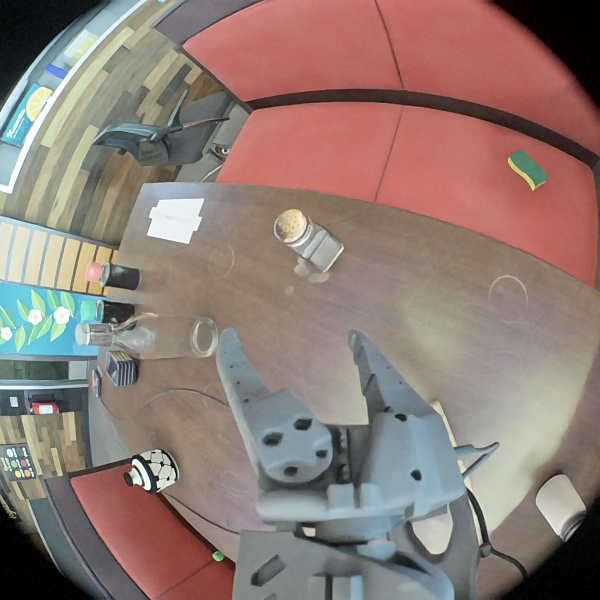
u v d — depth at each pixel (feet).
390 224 0.972
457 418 0.762
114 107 3.587
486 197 1.490
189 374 1.427
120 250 2.161
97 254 4.740
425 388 0.842
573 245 1.083
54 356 4.753
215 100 3.083
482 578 0.436
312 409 1.043
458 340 0.805
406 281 0.923
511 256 0.723
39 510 1.170
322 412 1.021
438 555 0.305
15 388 4.970
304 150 2.328
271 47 1.477
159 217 1.796
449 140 1.641
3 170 2.299
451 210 1.634
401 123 1.866
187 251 1.555
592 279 0.981
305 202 1.173
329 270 1.079
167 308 1.596
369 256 1.003
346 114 2.146
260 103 2.744
